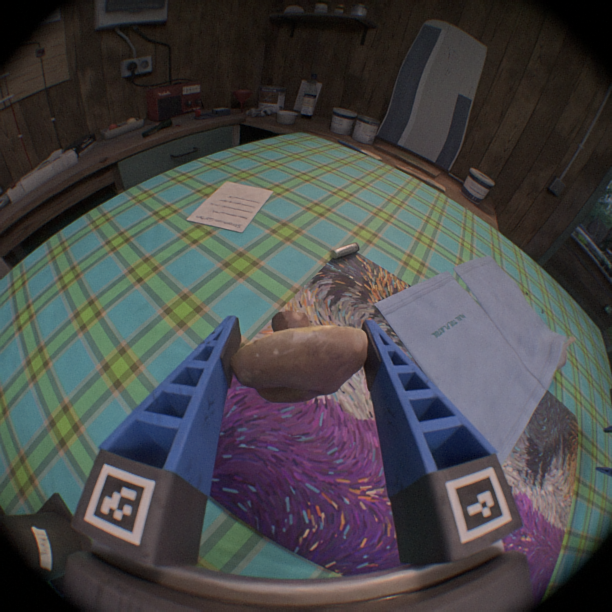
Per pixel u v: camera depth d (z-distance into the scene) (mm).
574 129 432
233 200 400
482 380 256
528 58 371
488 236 538
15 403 129
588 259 1456
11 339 167
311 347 74
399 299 315
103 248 290
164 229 333
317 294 298
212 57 757
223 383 80
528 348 308
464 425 51
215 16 564
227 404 203
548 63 321
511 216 923
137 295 256
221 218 364
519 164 740
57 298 223
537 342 322
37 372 162
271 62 1033
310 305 287
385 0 511
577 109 362
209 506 146
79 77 369
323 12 605
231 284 291
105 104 546
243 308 273
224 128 761
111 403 177
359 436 204
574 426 218
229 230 351
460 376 256
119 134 589
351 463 187
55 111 383
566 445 197
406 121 912
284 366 73
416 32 586
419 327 292
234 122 775
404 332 283
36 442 119
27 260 243
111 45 368
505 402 239
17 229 326
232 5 557
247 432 191
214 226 351
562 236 759
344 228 402
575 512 120
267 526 142
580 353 341
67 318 213
